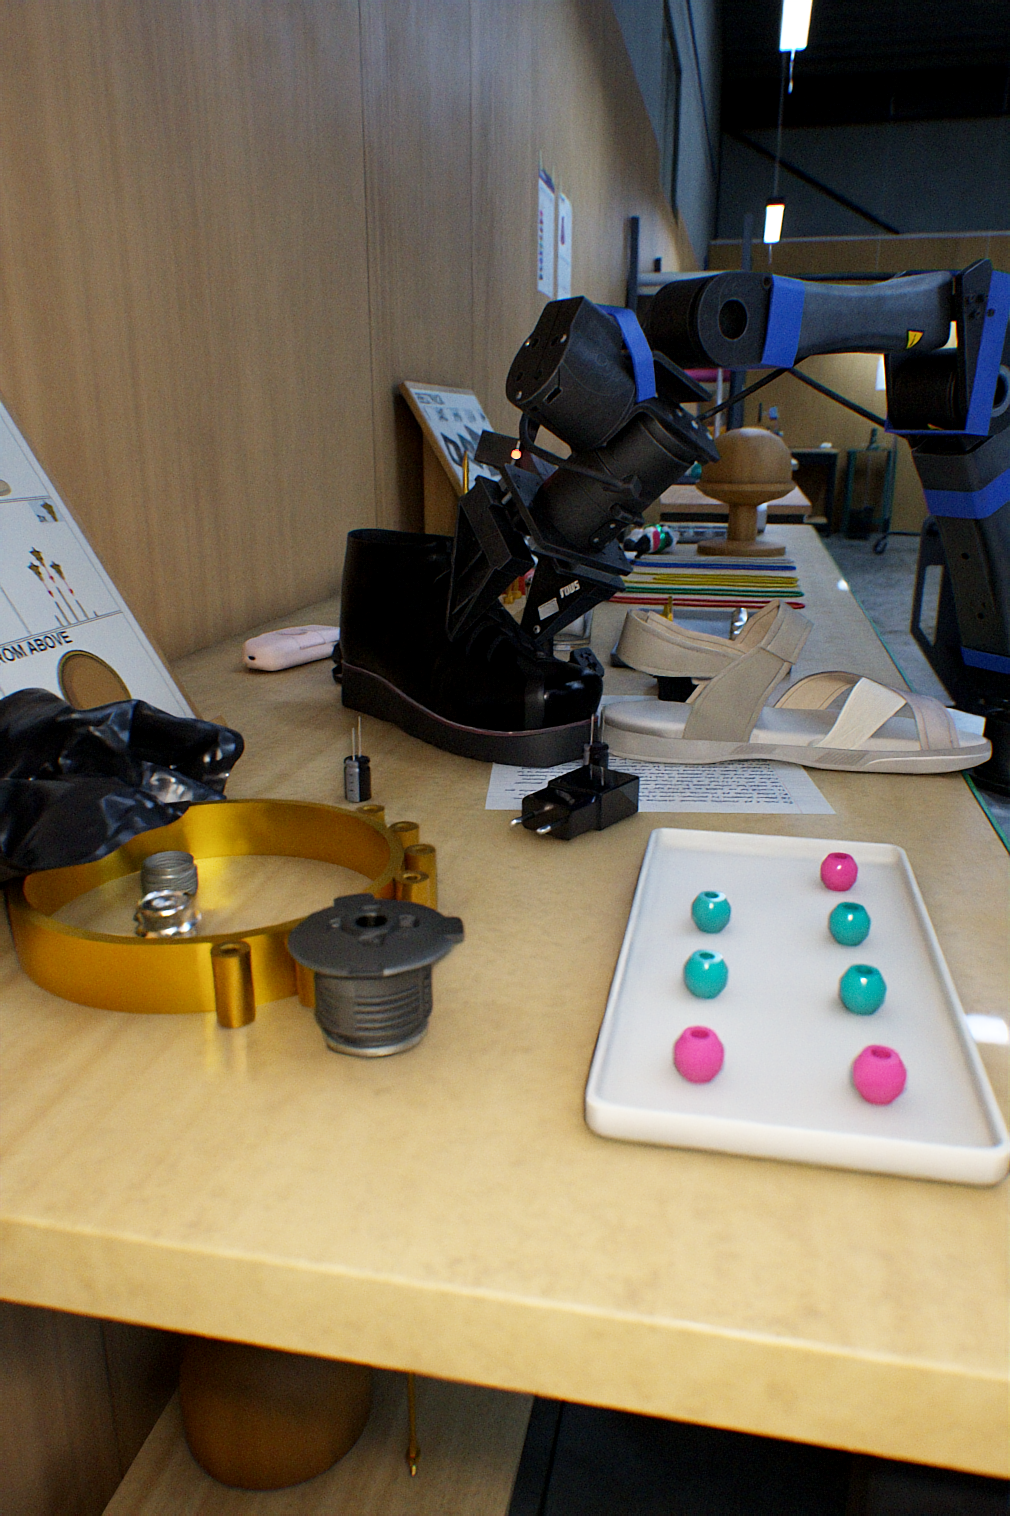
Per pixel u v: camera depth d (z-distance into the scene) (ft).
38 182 2.744
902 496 37.923
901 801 2.216
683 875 1.816
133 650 2.450
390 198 5.326
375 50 5.002
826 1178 1.104
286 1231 1.030
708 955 1.437
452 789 2.286
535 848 1.967
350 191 4.808
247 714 2.880
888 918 1.658
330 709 2.932
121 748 1.900
